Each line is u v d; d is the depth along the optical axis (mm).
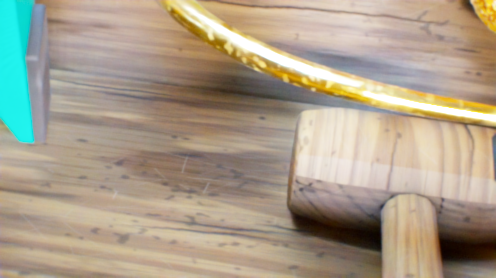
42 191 432
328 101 509
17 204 423
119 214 425
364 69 496
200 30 296
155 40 496
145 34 494
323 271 411
